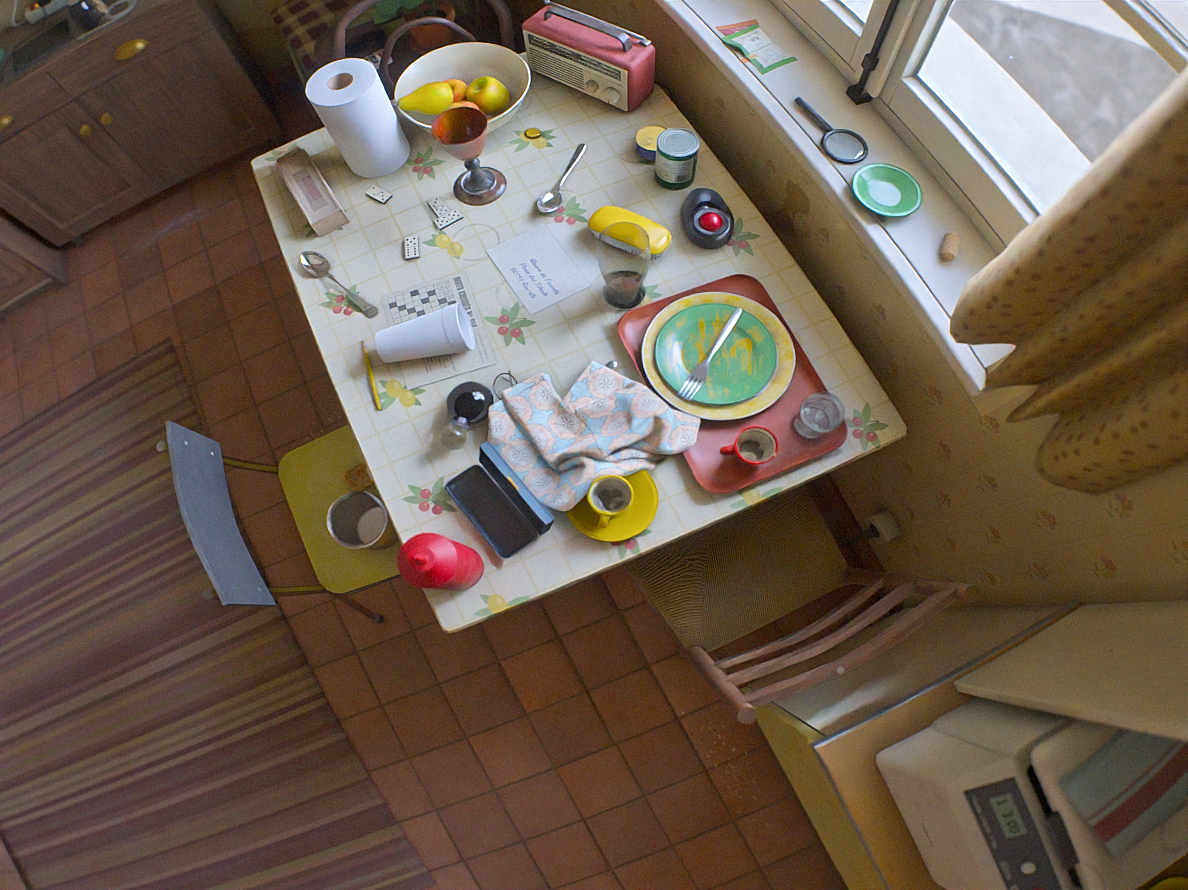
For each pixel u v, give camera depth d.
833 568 1.343
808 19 1.064
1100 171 0.494
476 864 1.631
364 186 1.296
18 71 1.444
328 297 1.235
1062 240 0.553
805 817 1.618
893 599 1.038
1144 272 0.478
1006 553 1.085
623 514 1.096
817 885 1.562
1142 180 0.432
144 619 1.841
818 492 1.838
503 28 1.442
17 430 2.030
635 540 1.092
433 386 1.177
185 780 1.712
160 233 2.195
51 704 1.783
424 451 1.149
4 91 1.442
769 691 0.911
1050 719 0.678
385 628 1.810
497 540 1.101
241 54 1.928
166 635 1.826
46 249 2.107
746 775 1.657
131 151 1.897
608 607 1.793
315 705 1.757
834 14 0.994
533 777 1.688
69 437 2.008
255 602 1.136
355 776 1.702
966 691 0.866
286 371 2.020
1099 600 0.875
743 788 1.649
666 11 1.167
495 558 1.097
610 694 1.735
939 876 0.774
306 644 1.808
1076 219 0.522
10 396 2.074
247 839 1.662
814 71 1.082
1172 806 0.563
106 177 1.941
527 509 1.095
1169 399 0.524
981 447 1.028
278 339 2.050
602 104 1.316
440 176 1.290
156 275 2.149
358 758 1.715
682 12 1.134
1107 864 0.565
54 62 1.453
